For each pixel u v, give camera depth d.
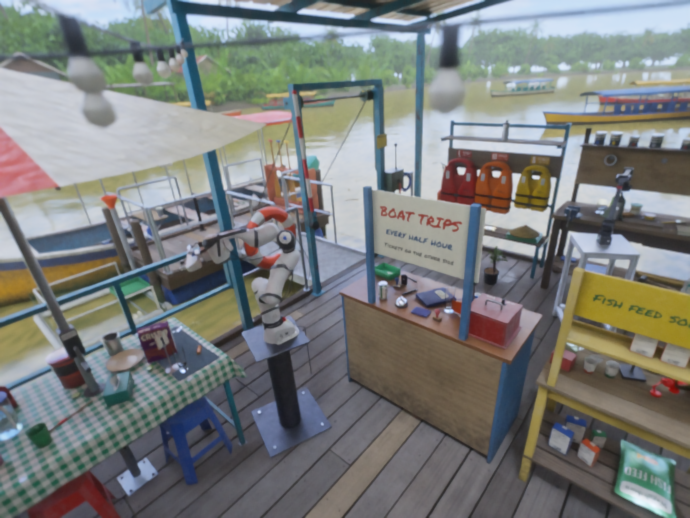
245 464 2.414
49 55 0.471
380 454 2.433
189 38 2.569
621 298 1.526
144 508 2.203
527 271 4.538
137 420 1.883
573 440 2.188
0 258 5.018
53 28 36.380
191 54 2.605
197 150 1.297
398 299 2.436
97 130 1.175
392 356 2.545
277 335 2.300
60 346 4.332
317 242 5.659
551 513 2.060
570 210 3.535
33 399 1.994
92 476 2.087
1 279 5.143
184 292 5.259
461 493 2.182
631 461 1.982
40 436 1.685
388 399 2.843
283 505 2.169
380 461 2.389
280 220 3.606
